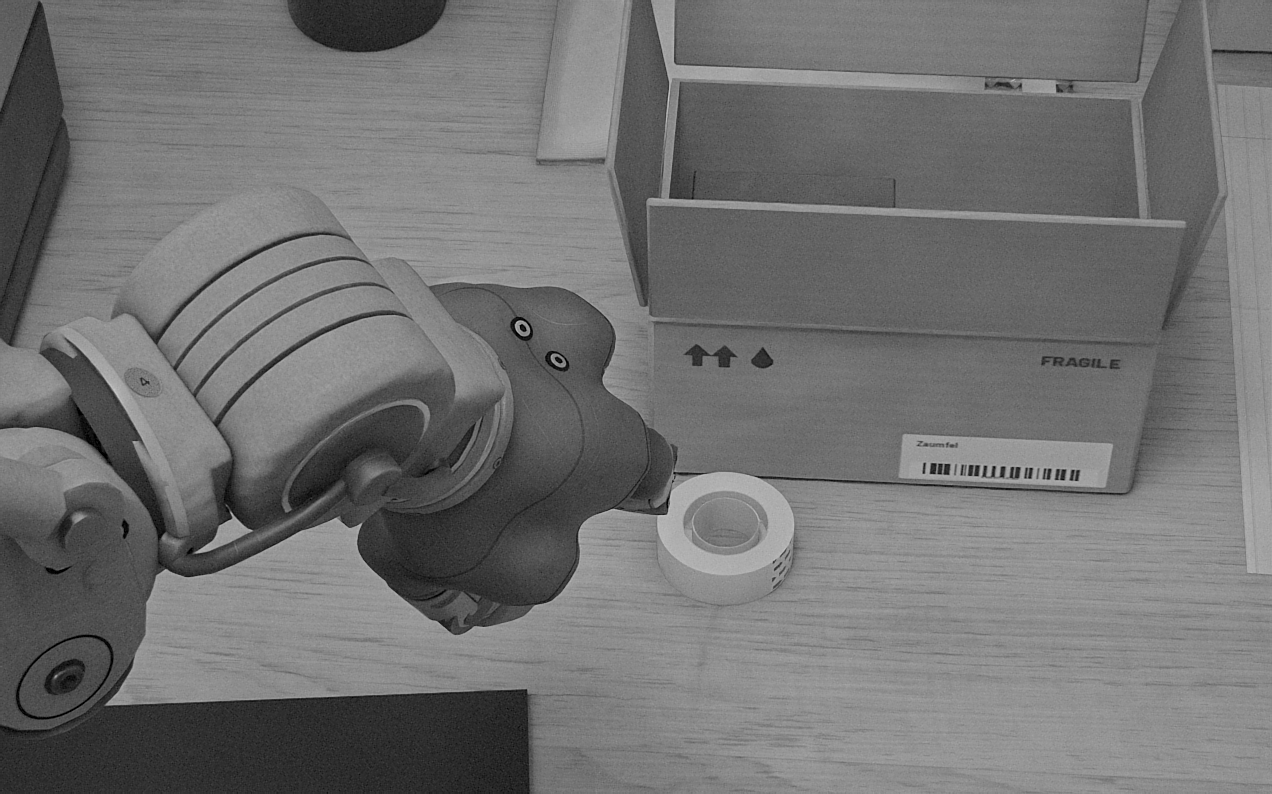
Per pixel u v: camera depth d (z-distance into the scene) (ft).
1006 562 3.677
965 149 3.952
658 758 3.462
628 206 3.496
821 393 3.648
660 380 3.652
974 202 4.025
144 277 2.385
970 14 3.813
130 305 2.396
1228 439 3.827
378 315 2.388
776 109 3.923
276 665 3.567
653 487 2.855
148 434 2.279
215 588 3.656
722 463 3.762
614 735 3.487
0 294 3.869
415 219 4.145
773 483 3.777
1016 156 3.955
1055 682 3.540
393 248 4.102
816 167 3.997
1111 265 3.391
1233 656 3.566
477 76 4.371
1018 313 3.489
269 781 3.429
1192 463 3.796
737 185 3.811
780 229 3.376
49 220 4.149
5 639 2.140
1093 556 3.683
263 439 2.321
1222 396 3.883
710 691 3.534
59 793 3.419
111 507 2.064
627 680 3.547
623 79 3.530
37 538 2.017
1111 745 3.471
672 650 3.580
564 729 3.494
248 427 2.329
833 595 3.641
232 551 2.357
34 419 2.276
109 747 3.466
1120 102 3.869
